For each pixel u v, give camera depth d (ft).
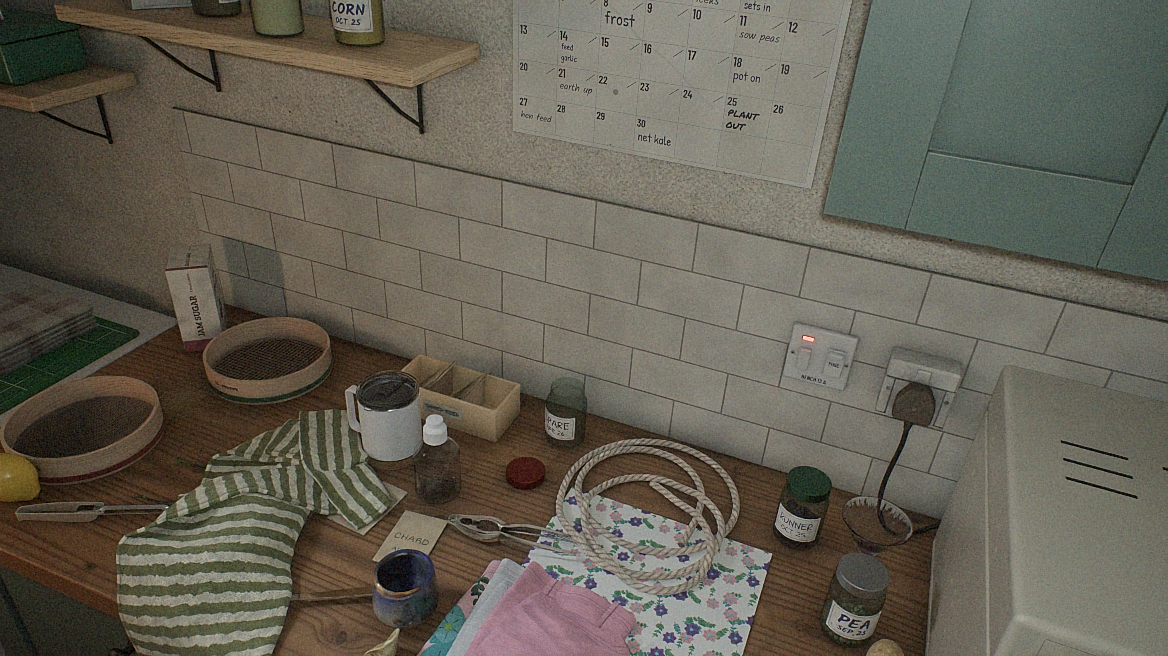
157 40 4.324
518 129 3.729
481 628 3.023
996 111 2.085
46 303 4.997
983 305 3.278
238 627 3.076
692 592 3.387
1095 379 3.249
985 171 2.139
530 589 3.258
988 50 2.028
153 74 4.452
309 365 4.366
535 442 4.157
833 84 3.107
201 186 4.700
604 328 4.068
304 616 3.195
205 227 4.855
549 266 4.016
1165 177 1.991
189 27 3.524
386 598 3.025
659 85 3.372
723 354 3.869
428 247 4.260
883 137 2.196
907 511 3.882
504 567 3.319
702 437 4.160
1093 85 1.979
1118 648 2.035
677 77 3.327
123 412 4.136
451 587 3.351
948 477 3.718
